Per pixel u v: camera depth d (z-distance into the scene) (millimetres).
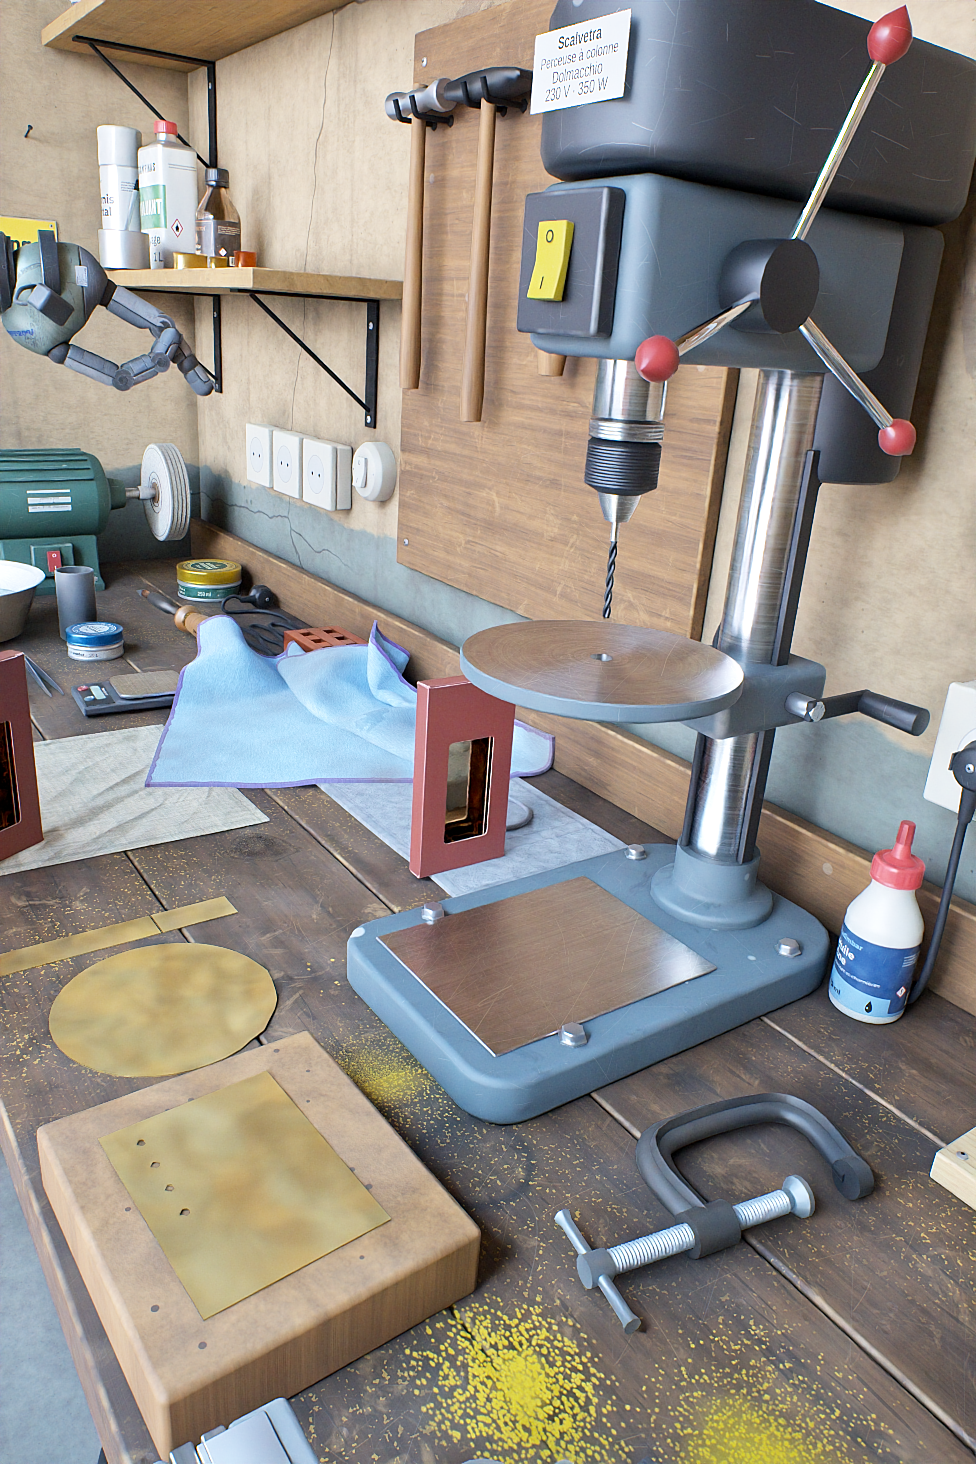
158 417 1762
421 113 1021
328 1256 445
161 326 846
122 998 665
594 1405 432
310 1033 584
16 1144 545
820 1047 667
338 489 1363
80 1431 1249
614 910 743
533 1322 467
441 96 992
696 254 505
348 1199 474
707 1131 570
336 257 1313
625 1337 463
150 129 1606
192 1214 460
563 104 496
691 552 865
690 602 875
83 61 1525
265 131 1420
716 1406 435
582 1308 476
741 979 676
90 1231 449
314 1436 412
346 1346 434
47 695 1168
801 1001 713
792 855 818
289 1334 411
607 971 671
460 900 746
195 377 872
